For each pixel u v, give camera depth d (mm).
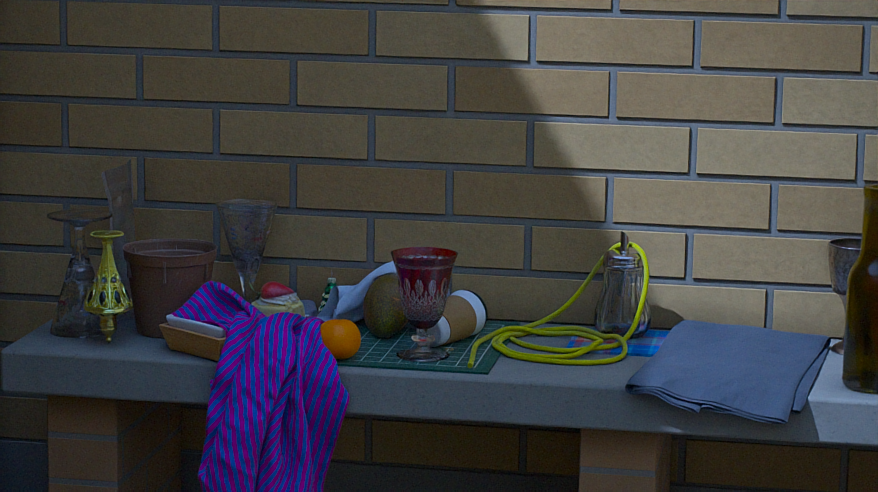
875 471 3115
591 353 2980
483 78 3112
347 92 3149
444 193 3152
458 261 3167
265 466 2871
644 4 3051
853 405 2758
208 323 2900
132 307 2982
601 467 2872
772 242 3081
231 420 2858
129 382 2925
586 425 2824
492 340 3005
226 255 3231
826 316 3086
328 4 3134
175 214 3230
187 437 3291
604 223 3122
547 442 3192
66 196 3256
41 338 3017
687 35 3049
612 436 2862
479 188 3141
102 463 2997
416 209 3163
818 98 3033
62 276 3278
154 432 3155
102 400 2980
